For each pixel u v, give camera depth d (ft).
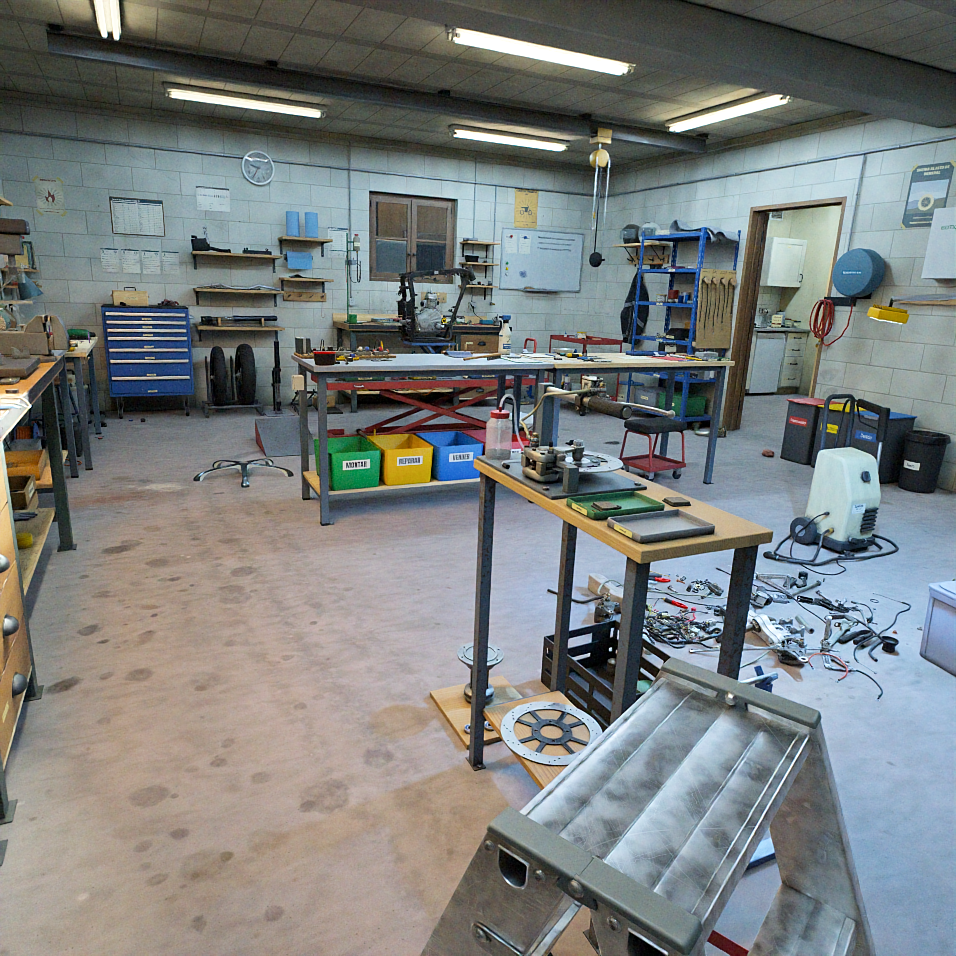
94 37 14.005
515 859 2.234
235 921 4.644
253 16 12.847
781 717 2.850
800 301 31.512
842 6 11.420
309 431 18.175
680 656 8.286
